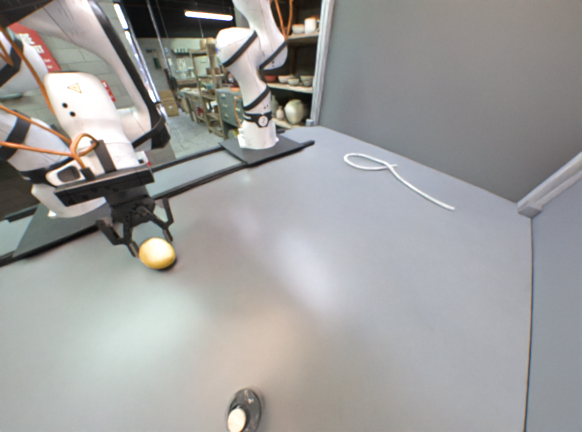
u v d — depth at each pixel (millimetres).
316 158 707
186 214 463
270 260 363
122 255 364
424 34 510
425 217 457
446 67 508
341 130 946
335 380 219
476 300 290
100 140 246
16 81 278
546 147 417
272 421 190
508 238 399
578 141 372
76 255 360
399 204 498
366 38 642
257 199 509
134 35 4464
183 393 207
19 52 196
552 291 262
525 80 398
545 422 164
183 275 334
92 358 228
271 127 696
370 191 543
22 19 171
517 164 476
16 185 1083
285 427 187
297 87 1451
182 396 205
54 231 380
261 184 565
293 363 235
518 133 449
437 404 196
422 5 481
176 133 3635
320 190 543
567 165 394
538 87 387
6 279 312
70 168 241
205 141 3201
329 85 871
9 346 231
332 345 251
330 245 391
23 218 450
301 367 231
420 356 235
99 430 177
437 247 382
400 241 396
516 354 228
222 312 286
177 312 283
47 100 233
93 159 251
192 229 424
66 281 314
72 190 205
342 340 255
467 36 442
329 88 879
